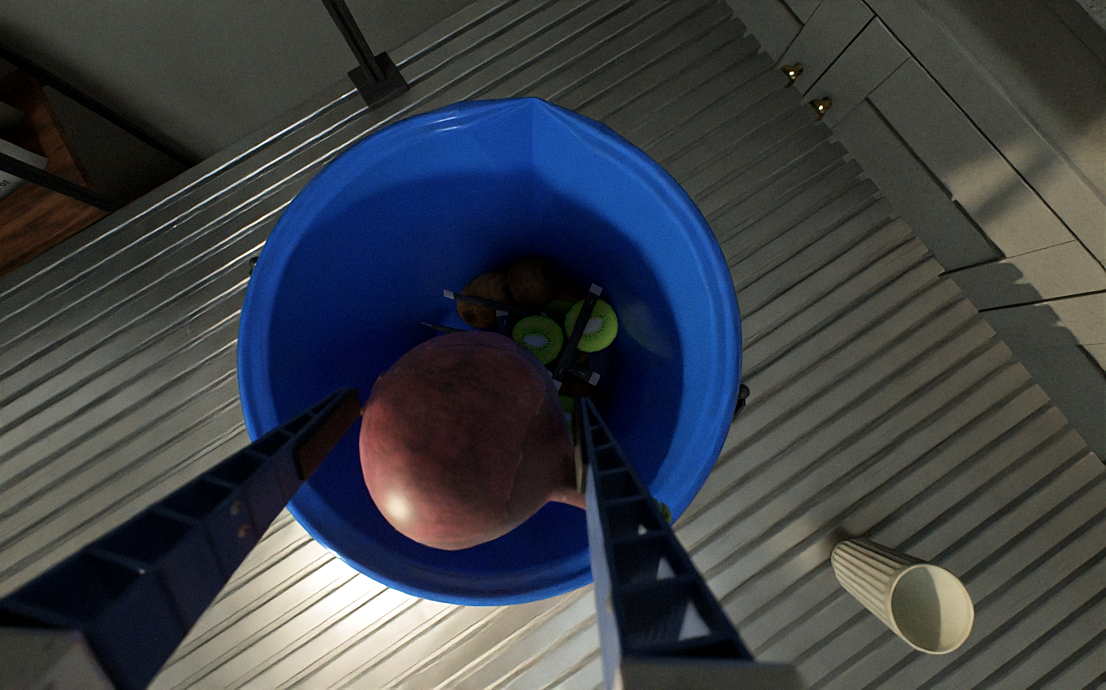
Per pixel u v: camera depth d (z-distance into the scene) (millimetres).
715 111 506
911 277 473
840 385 458
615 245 299
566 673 432
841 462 447
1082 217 443
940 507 439
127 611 59
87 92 895
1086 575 427
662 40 521
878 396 456
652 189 216
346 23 425
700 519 441
